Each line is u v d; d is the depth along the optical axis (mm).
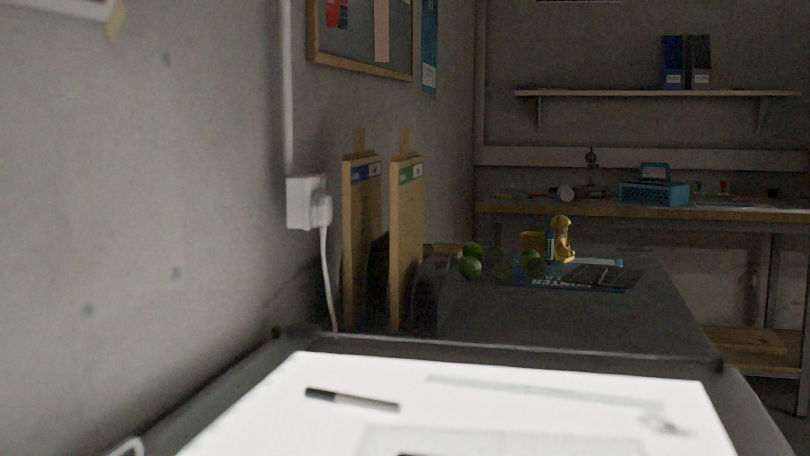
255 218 1166
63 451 730
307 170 1393
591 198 3392
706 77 3374
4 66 635
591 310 1527
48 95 690
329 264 1546
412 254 1457
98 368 782
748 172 3614
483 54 3747
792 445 2826
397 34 2021
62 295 721
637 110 3679
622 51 3652
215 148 1024
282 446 809
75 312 741
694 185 3677
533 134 3805
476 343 1124
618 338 1337
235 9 1068
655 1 3584
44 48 682
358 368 1058
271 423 869
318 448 805
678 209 3024
